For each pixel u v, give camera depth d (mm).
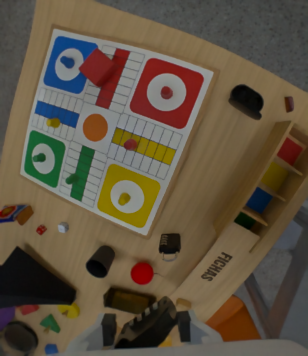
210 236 357
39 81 328
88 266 354
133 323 131
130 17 289
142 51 290
